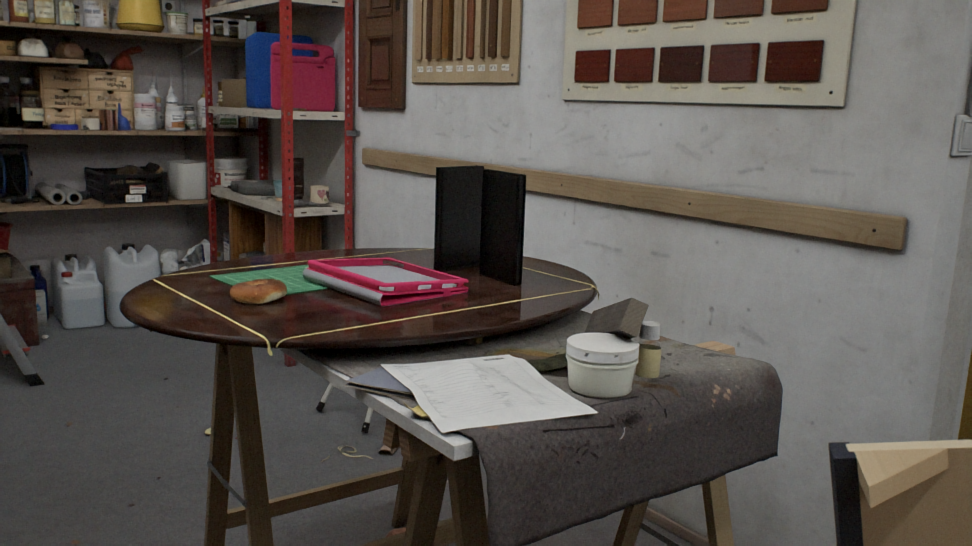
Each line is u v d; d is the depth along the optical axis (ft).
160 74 14.778
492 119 9.345
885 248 5.784
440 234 5.770
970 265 5.923
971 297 6.024
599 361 3.721
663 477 3.856
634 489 3.758
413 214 10.896
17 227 13.894
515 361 4.217
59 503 7.804
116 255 13.452
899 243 5.694
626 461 3.691
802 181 6.306
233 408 6.018
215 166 14.497
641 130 7.567
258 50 12.102
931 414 5.985
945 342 5.910
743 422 4.172
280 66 11.246
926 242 5.601
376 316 4.569
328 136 12.692
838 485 2.474
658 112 7.386
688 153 7.157
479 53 9.253
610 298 8.083
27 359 10.784
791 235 6.423
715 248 7.017
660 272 7.535
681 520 7.599
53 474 8.388
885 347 5.897
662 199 7.362
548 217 8.719
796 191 6.354
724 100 6.769
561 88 8.380
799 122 6.282
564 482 3.481
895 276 5.793
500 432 3.351
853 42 5.887
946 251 5.674
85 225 14.502
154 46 14.637
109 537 7.239
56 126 12.929
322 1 11.316
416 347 4.489
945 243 5.645
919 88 5.548
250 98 12.368
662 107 7.344
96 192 13.660
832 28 5.967
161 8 14.537
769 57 6.370
